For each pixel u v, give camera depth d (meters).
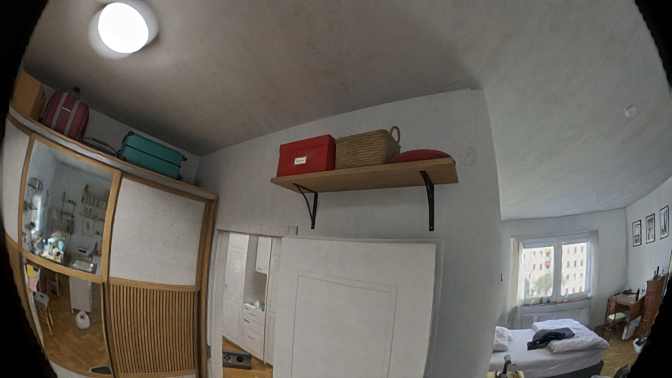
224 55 0.933
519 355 2.092
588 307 2.870
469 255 0.844
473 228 0.864
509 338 2.674
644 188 1.591
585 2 0.350
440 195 0.973
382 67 0.981
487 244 0.833
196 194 1.694
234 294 3.768
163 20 0.677
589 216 3.451
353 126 1.313
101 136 1.352
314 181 1.104
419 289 0.738
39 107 0.571
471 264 0.830
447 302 0.835
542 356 1.824
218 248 1.739
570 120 1.012
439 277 0.731
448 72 0.943
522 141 1.385
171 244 1.475
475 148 0.938
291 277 1.134
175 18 0.684
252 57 0.956
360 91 1.165
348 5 0.692
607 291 2.638
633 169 1.249
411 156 0.812
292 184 1.191
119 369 0.823
